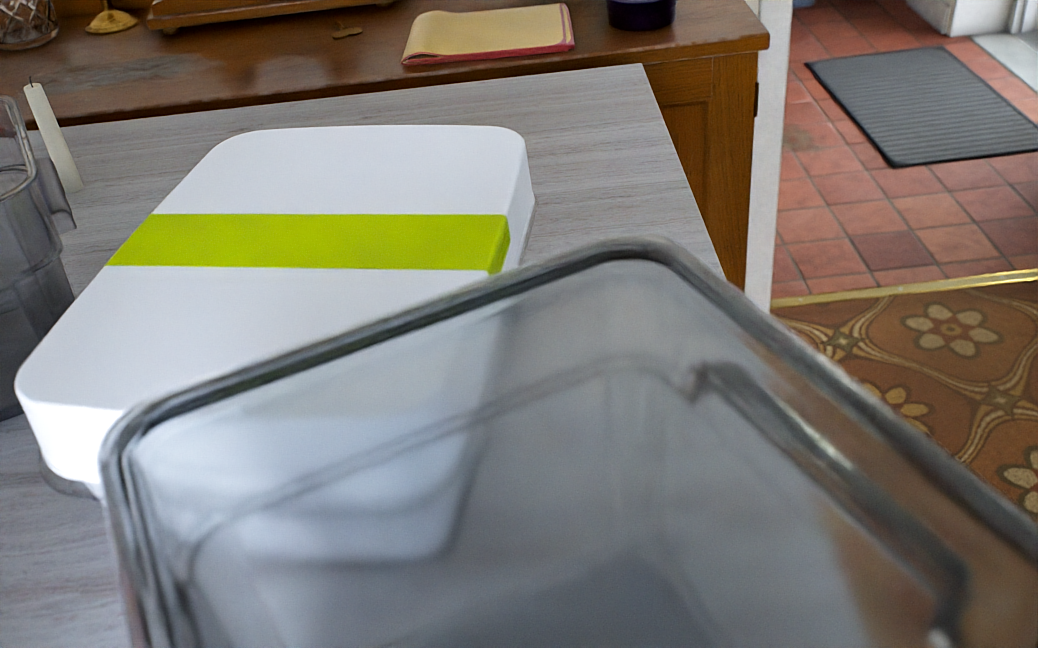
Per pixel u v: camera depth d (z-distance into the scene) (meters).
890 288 2.197
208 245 0.660
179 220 0.692
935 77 3.037
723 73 1.331
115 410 0.528
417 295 0.586
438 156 0.732
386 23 1.471
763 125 1.866
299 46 1.429
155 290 0.621
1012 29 3.248
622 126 1.053
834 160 2.697
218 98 1.305
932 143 2.704
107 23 1.568
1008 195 2.463
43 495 0.683
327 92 1.305
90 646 0.575
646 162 0.983
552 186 0.963
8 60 1.513
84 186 1.071
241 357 0.554
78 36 1.572
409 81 1.302
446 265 0.609
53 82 1.414
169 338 0.577
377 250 0.632
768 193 1.955
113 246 0.957
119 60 1.461
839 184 2.591
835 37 3.390
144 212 1.008
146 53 1.473
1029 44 3.171
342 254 0.632
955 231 2.359
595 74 1.173
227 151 0.777
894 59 3.176
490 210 0.659
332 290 0.600
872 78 3.078
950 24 3.274
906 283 2.212
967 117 2.805
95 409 0.531
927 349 2.022
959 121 2.791
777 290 2.242
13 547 0.645
